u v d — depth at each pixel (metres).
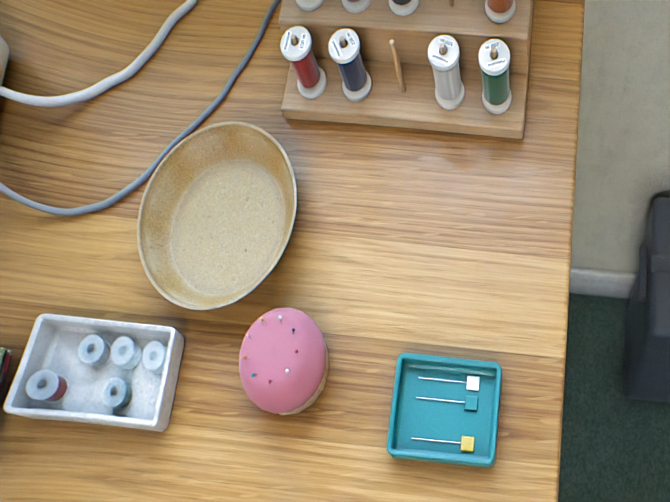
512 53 0.509
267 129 0.528
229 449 0.462
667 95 0.783
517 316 0.488
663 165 0.911
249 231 0.500
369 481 0.456
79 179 0.516
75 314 0.487
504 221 0.507
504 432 0.465
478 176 0.517
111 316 0.487
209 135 0.503
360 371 0.476
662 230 0.916
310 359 0.447
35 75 0.537
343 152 0.522
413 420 0.463
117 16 0.554
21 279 0.494
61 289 0.492
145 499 0.452
